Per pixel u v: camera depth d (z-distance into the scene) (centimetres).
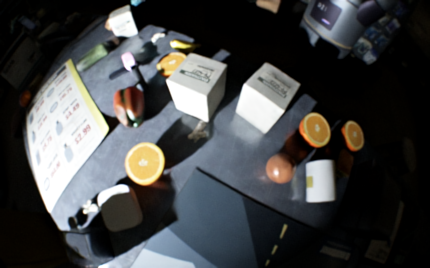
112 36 49.4
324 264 20.6
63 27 64.2
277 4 135.6
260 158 31.4
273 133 33.6
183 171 30.1
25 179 104.2
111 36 49.5
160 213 26.6
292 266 21.5
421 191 93.7
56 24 58.3
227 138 33.0
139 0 36.8
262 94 25.1
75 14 62.4
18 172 105.2
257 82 26.1
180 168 30.4
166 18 221.0
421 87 159.2
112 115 34.8
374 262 16.7
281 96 25.1
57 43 54.0
